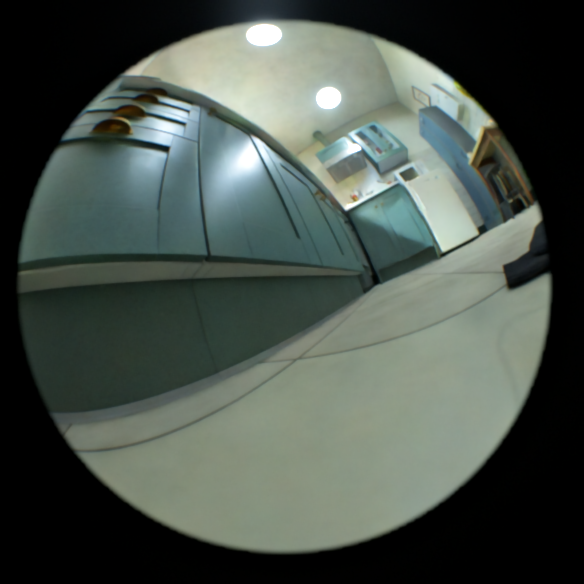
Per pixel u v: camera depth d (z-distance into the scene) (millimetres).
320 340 260
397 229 1335
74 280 70
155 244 128
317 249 461
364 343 159
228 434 67
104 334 98
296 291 416
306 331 381
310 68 719
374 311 314
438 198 978
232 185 276
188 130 210
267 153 524
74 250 54
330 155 1902
